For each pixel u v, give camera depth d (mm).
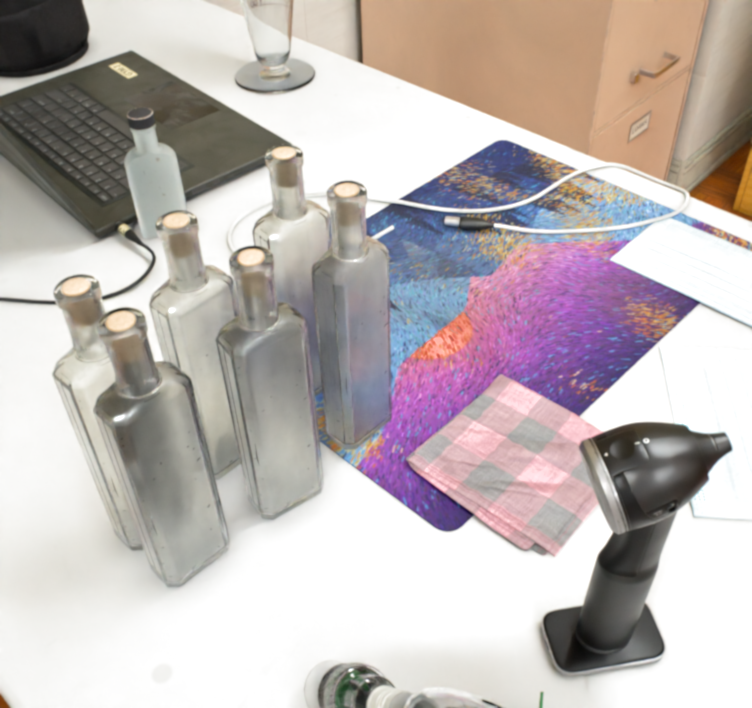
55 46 1114
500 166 930
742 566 563
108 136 969
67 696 509
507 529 585
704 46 1922
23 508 612
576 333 731
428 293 775
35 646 533
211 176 903
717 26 1878
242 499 613
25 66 1116
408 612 545
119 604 554
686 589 552
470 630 535
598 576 468
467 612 544
